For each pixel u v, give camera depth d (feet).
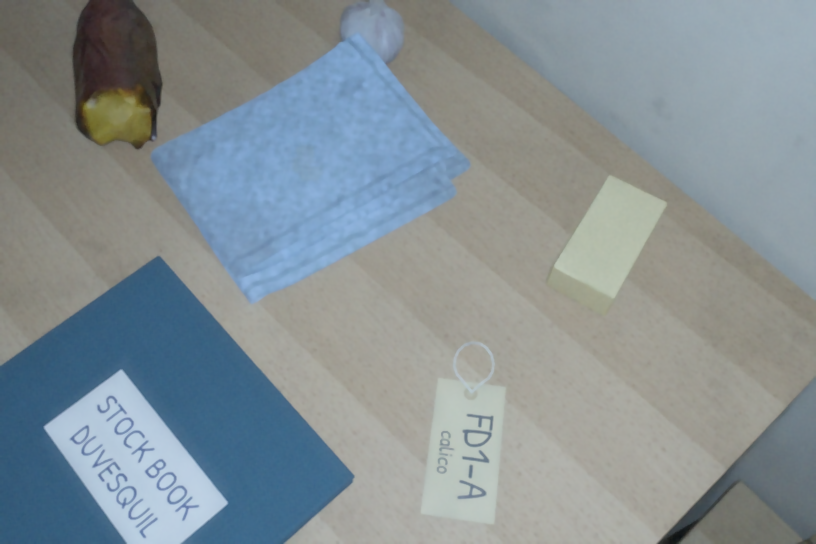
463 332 1.878
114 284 1.926
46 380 1.718
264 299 1.912
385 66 2.198
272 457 1.644
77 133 2.150
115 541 1.556
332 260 1.943
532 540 1.648
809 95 1.645
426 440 1.749
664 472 1.721
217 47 2.312
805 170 1.769
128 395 1.703
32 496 1.596
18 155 2.112
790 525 2.700
